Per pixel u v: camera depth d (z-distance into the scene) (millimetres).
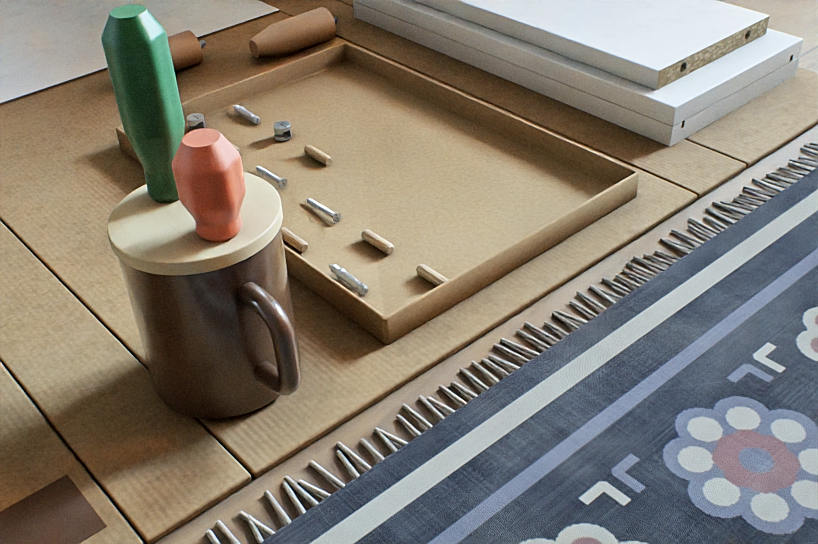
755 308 600
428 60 935
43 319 626
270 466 516
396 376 566
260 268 498
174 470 513
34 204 746
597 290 629
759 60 816
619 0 896
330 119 835
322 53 911
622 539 462
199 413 537
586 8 883
